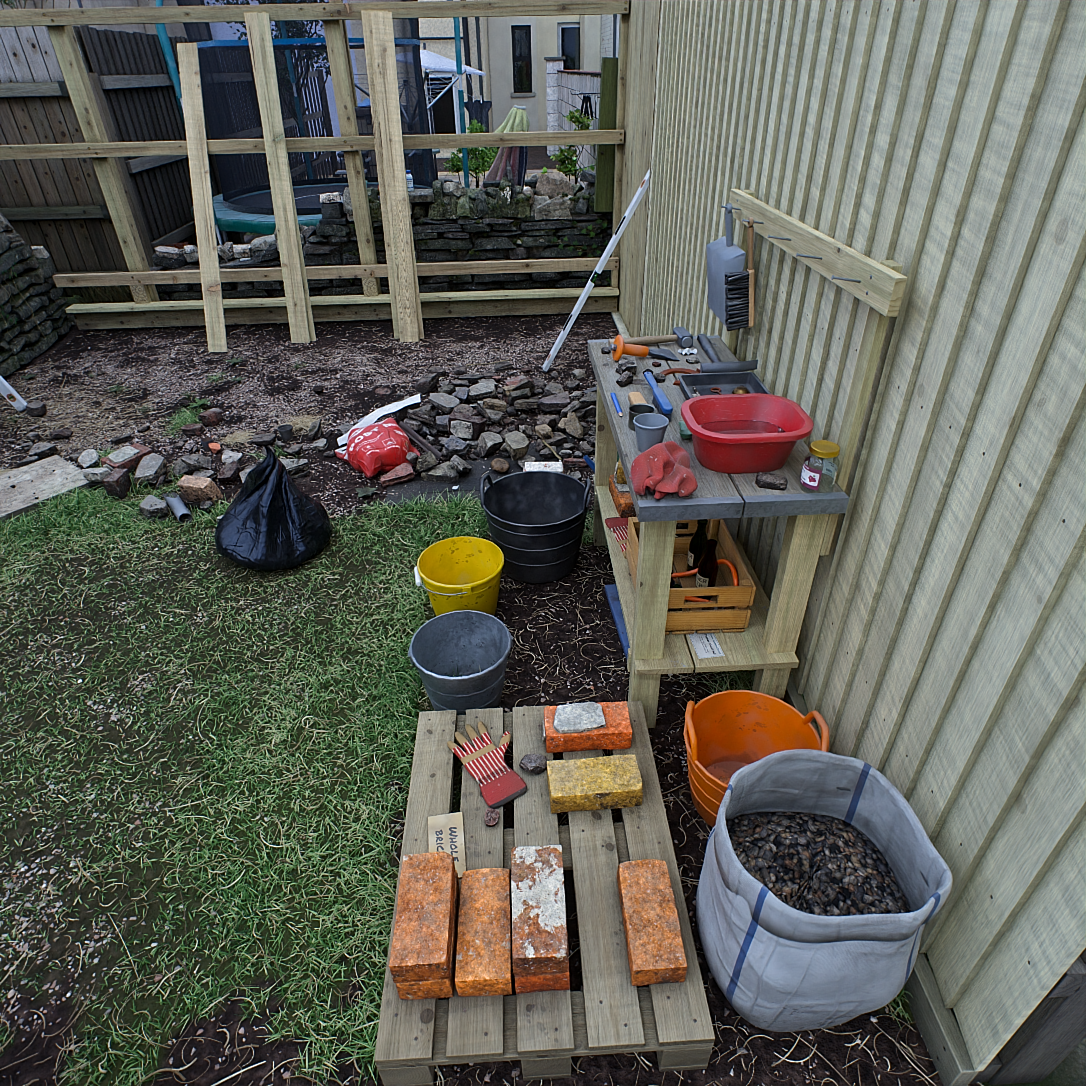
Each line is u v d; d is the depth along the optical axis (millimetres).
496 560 2380
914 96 1291
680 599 1830
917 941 1215
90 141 4529
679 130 3066
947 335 1217
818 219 1721
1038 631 1039
